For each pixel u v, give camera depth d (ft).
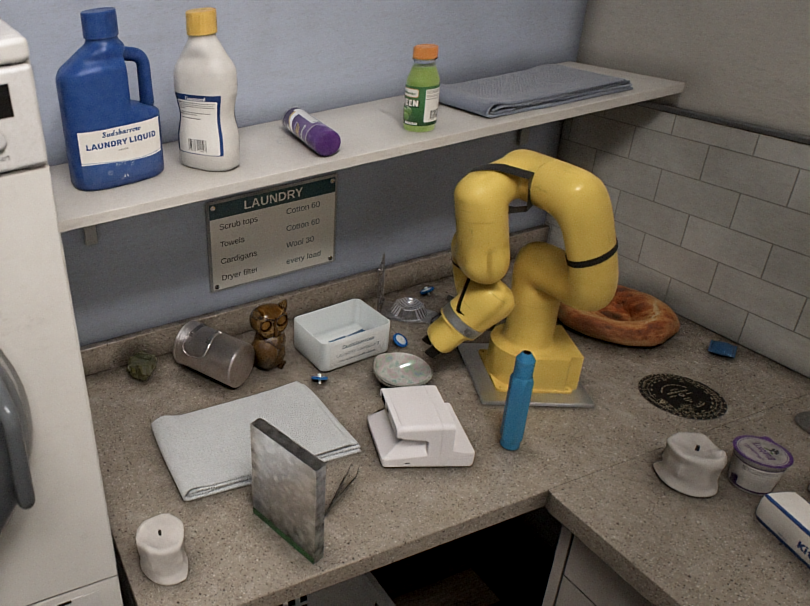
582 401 4.035
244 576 3.276
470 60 4.770
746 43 3.976
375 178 4.944
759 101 3.979
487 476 3.652
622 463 3.632
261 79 4.358
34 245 2.260
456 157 5.086
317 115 4.497
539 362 4.053
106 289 4.656
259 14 4.177
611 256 3.443
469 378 4.366
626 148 4.803
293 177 3.702
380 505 3.560
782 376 4.077
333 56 4.442
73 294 4.596
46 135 4.092
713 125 4.225
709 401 3.953
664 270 4.739
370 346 4.609
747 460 3.315
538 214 5.581
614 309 4.760
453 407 4.147
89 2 3.851
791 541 3.073
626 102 4.196
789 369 4.124
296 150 3.943
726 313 4.405
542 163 3.485
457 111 4.255
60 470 2.689
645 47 4.540
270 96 4.426
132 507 3.728
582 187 3.279
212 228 4.690
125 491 3.835
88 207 3.521
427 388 3.880
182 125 3.788
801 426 3.706
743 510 3.300
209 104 3.599
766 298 4.159
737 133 4.107
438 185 5.145
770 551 3.098
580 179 3.297
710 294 4.475
